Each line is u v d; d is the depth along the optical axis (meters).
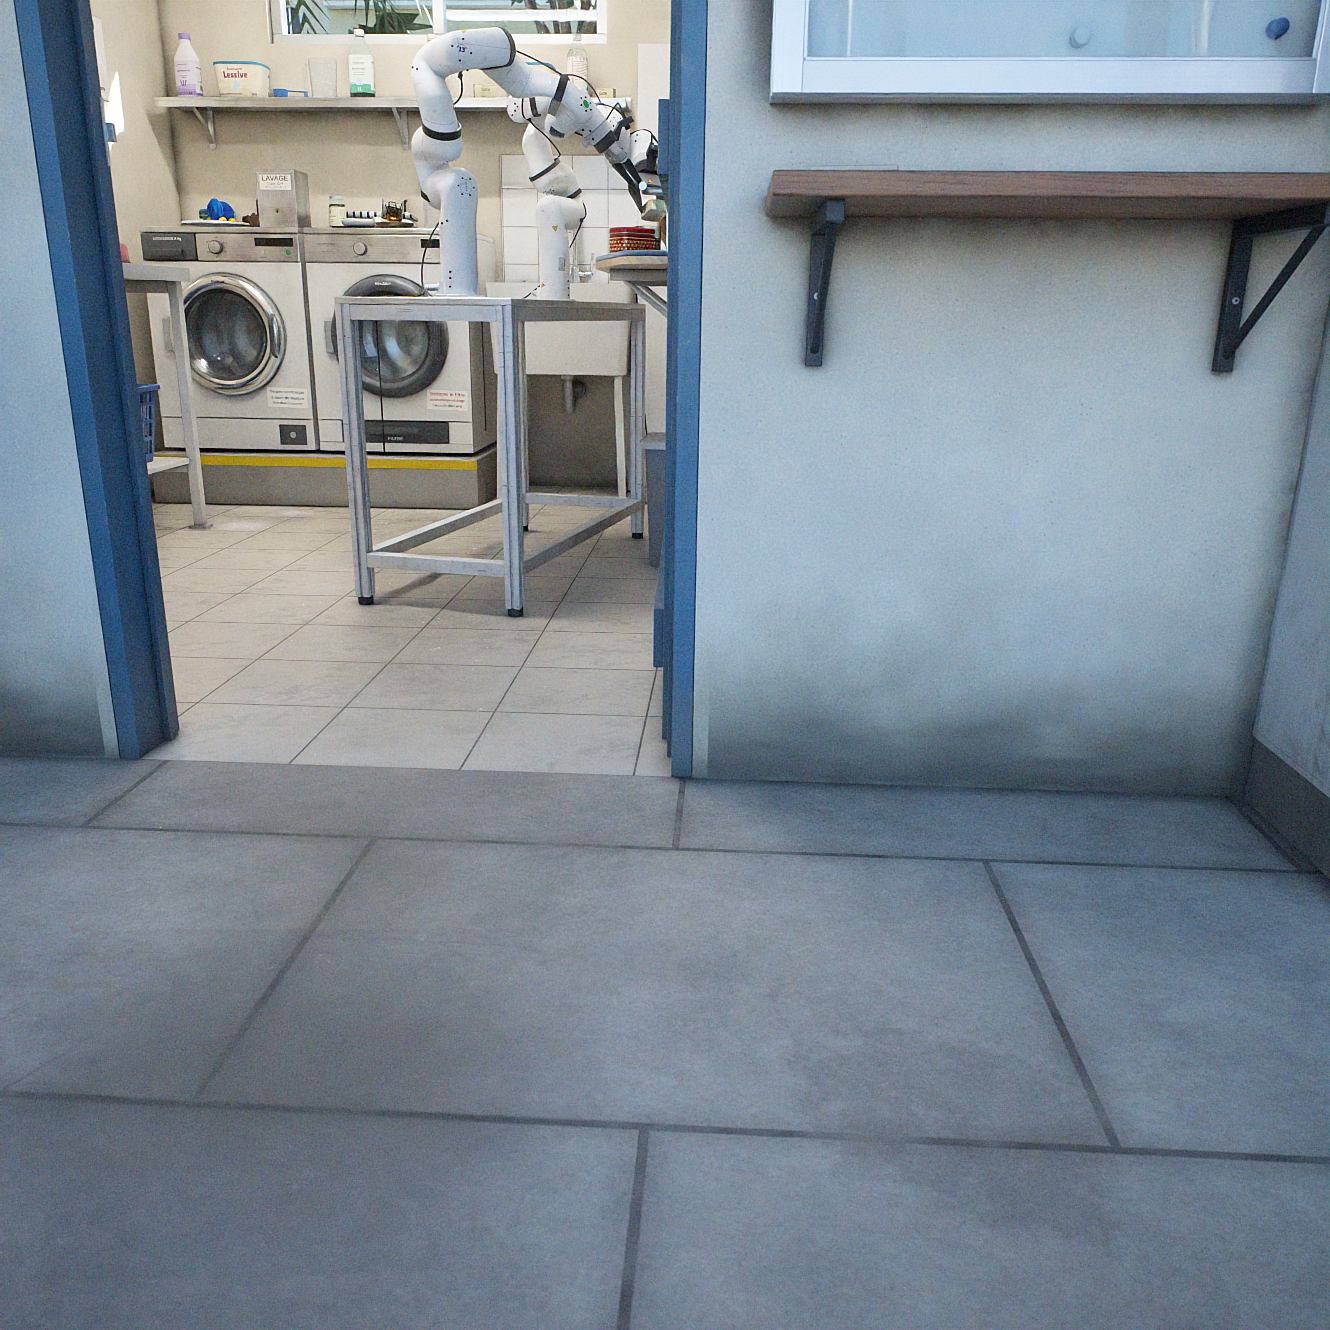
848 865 1.627
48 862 1.608
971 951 1.410
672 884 1.567
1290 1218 0.997
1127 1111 1.129
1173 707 1.842
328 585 3.245
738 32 1.590
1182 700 1.838
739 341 1.713
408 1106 1.124
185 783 1.881
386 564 2.986
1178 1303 0.909
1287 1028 1.264
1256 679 1.820
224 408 4.515
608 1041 1.228
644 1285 0.920
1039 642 1.823
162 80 4.715
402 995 1.306
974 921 1.481
